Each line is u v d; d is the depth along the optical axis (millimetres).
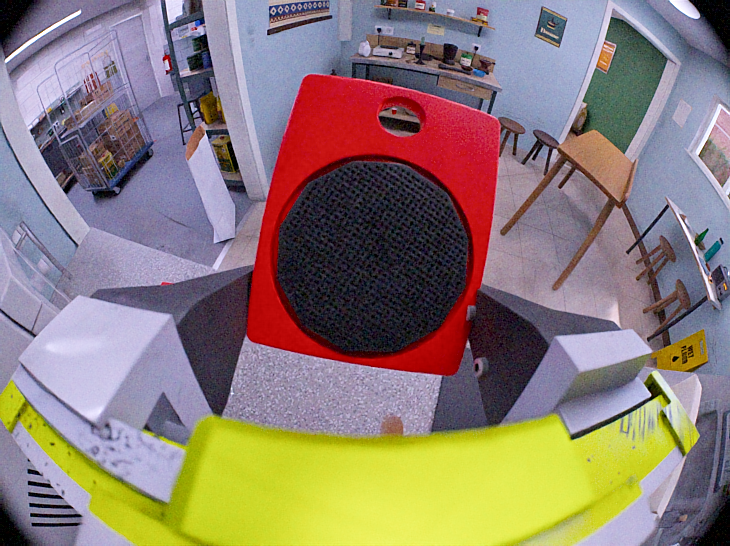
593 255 1637
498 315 73
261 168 1532
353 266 86
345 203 85
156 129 2568
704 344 627
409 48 1777
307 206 84
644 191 1645
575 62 1309
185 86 3258
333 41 1779
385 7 1412
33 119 943
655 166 1399
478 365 76
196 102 1900
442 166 85
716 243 611
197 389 52
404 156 84
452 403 293
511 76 1756
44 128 1236
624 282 1516
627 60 1305
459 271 88
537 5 1021
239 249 1520
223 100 1092
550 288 1458
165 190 1832
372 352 92
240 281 80
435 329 88
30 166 226
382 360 90
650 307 1289
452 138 84
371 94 82
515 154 2239
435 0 1352
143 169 2045
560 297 1426
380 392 304
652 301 1426
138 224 1631
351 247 87
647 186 1583
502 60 1656
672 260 1127
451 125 84
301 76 1574
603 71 1927
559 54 1333
